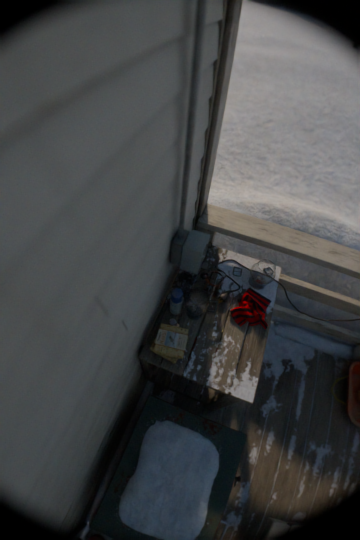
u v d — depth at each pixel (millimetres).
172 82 449
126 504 819
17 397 326
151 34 322
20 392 330
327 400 1573
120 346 751
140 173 466
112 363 729
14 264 263
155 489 847
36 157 234
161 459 903
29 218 249
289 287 1393
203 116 746
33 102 201
